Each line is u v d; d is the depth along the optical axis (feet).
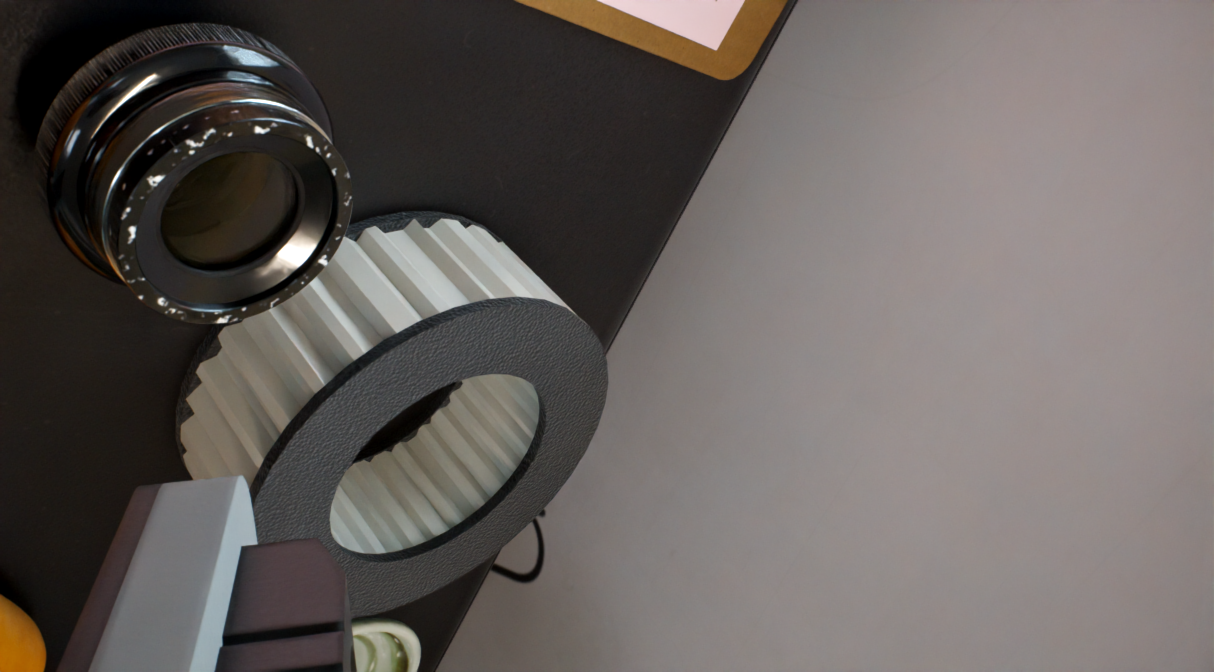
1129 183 1.144
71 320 0.902
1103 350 1.165
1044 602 1.212
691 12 1.119
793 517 1.436
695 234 1.541
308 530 1.002
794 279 1.429
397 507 1.196
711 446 1.527
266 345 0.975
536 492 1.219
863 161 1.357
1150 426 1.134
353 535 1.141
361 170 0.994
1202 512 1.102
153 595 0.198
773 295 1.452
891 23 1.328
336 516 1.137
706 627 1.538
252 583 0.224
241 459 0.959
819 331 1.405
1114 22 1.152
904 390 1.324
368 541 1.135
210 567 0.206
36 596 1.071
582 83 1.103
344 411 0.930
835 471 1.392
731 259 1.499
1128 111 1.144
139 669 0.177
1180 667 1.118
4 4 0.720
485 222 1.141
